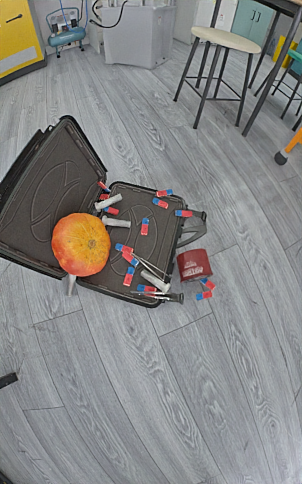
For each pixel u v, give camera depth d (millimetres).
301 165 803
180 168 739
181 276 531
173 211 650
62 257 439
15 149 781
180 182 714
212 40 448
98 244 505
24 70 1126
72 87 993
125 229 621
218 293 571
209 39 450
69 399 432
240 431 386
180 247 623
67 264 445
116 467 330
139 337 520
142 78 1029
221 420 411
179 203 661
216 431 394
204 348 509
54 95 962
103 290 544
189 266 511
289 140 873
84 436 380
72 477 284
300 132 578
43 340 499
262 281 585
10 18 576
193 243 629
